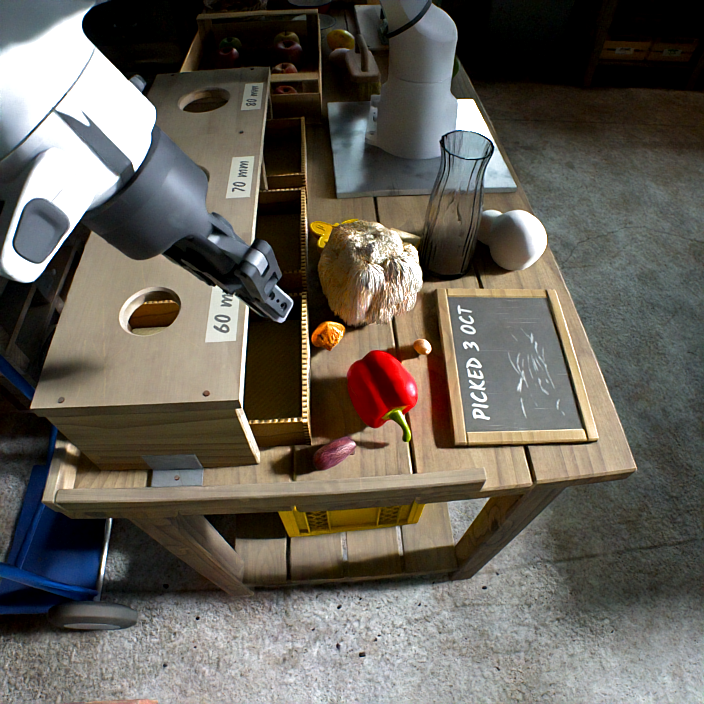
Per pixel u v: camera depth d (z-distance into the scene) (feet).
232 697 3.450
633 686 3.472
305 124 3.202
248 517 3.816
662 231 6.605
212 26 3.766
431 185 2.778
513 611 3.828
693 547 4.088
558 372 2.070
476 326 2.212
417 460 1.866
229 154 2.182
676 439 4.726
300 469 1.841
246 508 1.789
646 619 3.752
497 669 3.571
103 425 1.527
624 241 6.455
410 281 2.109
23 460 4.547
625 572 3.983
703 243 6.482
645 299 5.839
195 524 2.511
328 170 2.923
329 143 3.097
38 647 3.602
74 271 5.550
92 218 0.888
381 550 3.677
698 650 3.606
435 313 2.284
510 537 2.876
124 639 3.663
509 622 3.777
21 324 4.234
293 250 2.434
